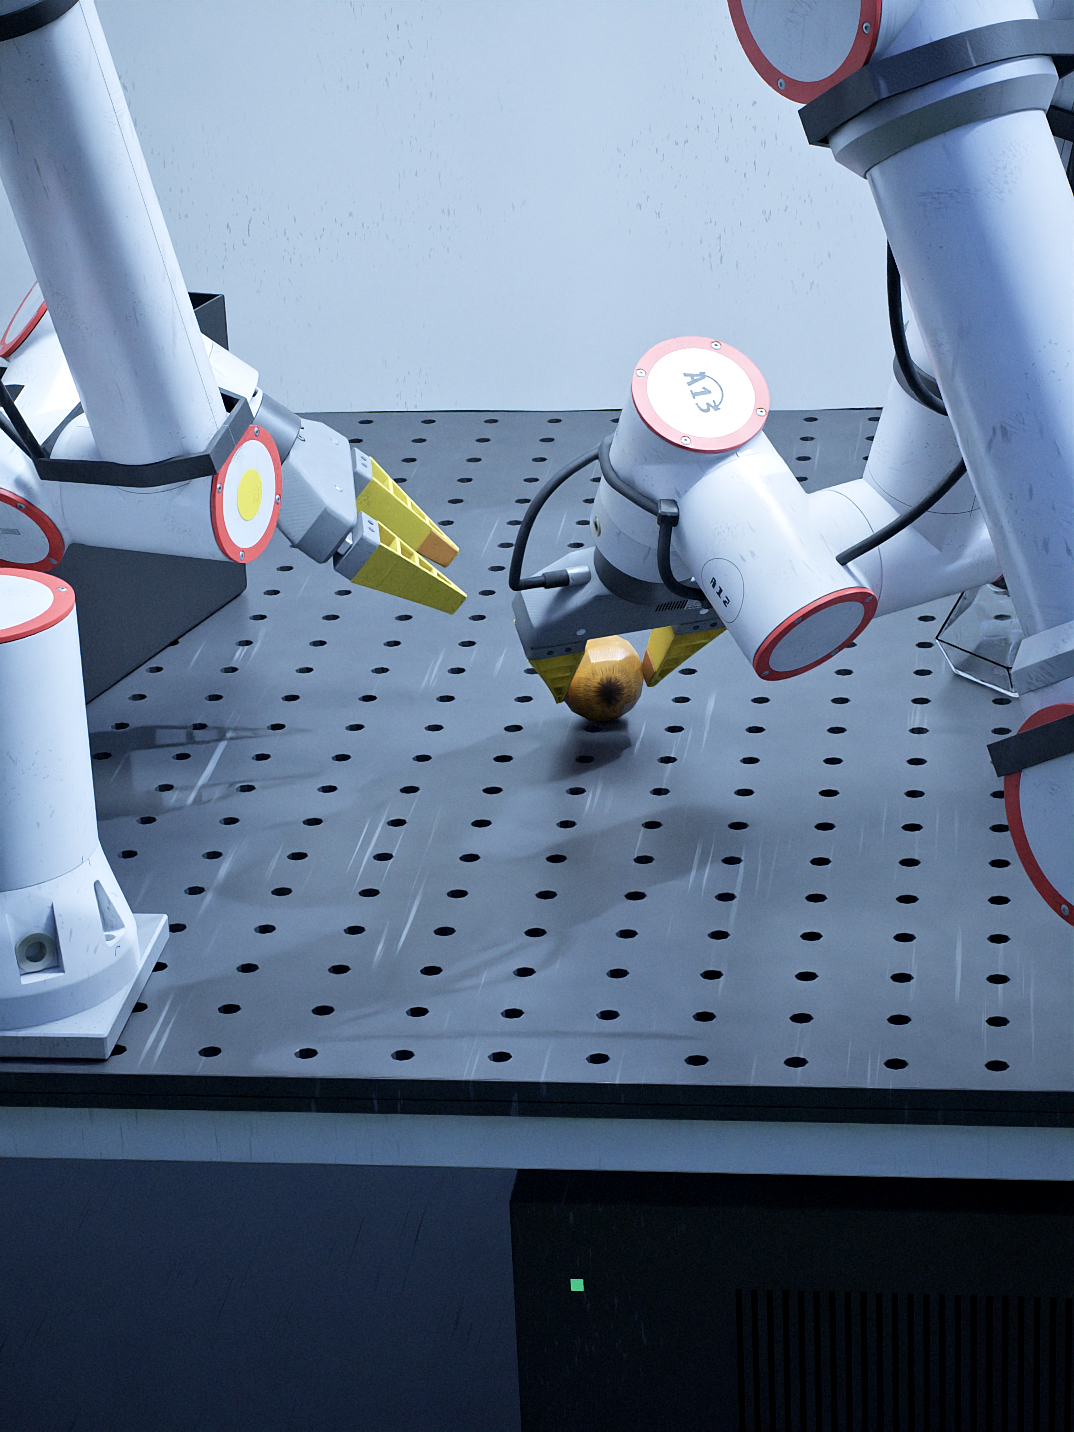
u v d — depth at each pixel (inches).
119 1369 107.93
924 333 69.49
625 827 85.25
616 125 112.74
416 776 88.69
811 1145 73.87
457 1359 107.60
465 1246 113.69
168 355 78.86
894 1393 92.79
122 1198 117.50
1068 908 69.13
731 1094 73.17
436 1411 105.05
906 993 76.54
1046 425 67.90
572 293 114.77
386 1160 75.23
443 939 80.01
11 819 74.55
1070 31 69.86
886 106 68.12
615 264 114.39
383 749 90.39
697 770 88.25
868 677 93.46
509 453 112.29
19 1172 119.42
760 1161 74.16
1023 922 79.51
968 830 84.22
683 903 81.20
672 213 113.49
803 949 78.74
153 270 77.64
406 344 116.13
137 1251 114.31
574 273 114.53
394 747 90.48
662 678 91.20
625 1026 75.70
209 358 86.08
